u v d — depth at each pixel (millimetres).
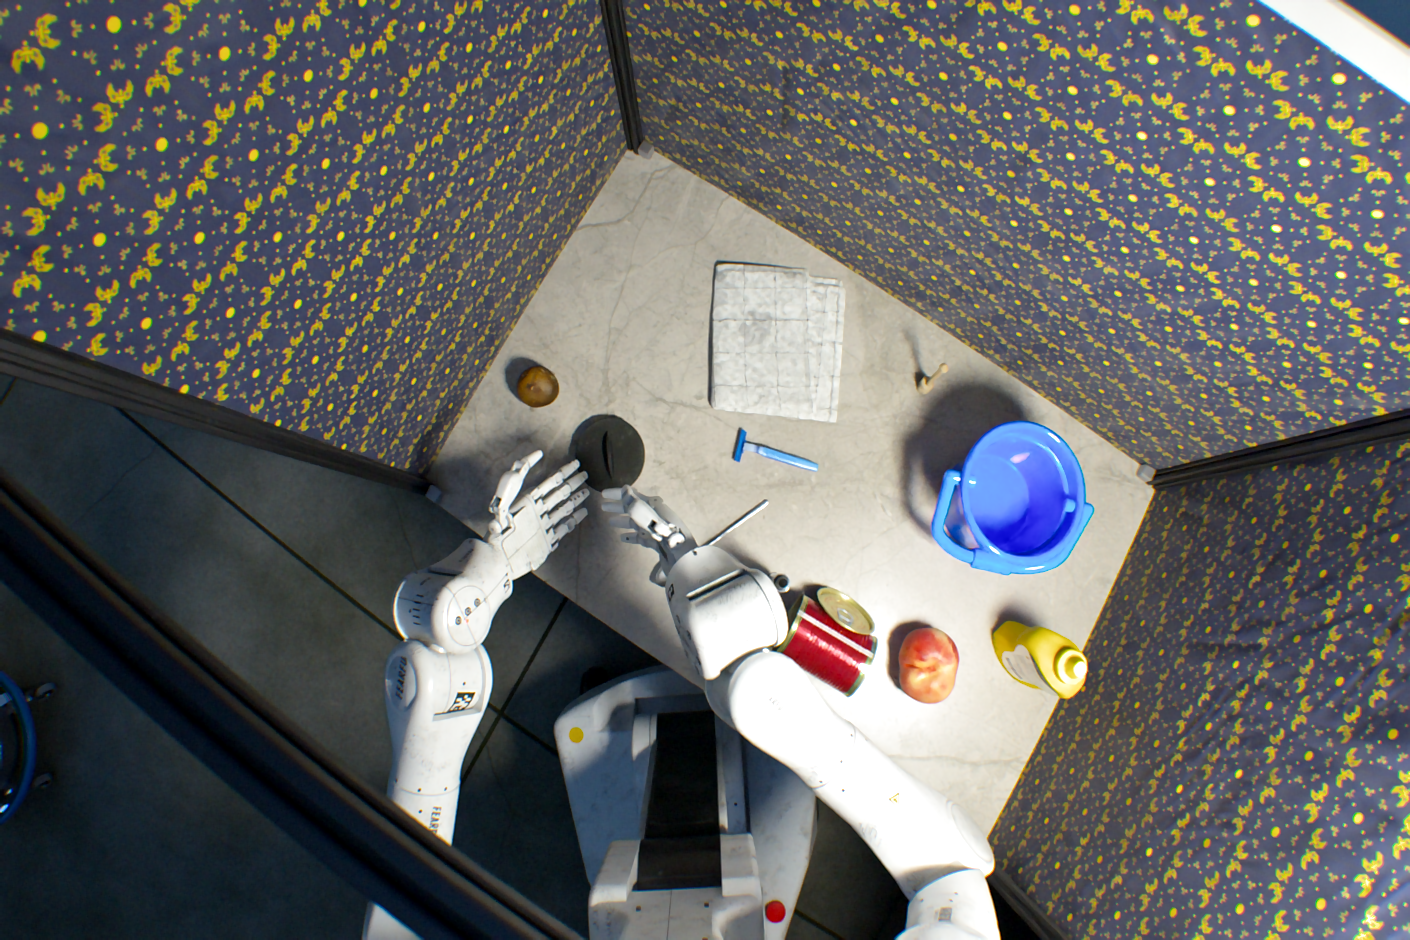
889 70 668
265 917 1716
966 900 654
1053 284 807
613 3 792
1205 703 710
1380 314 543
